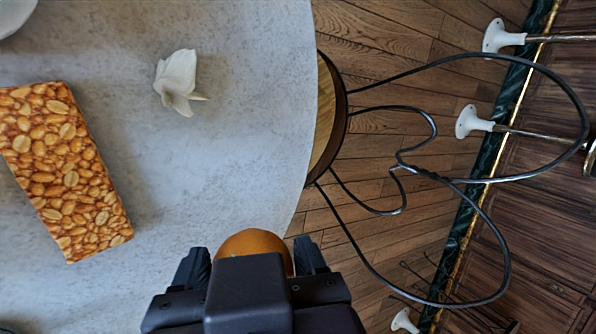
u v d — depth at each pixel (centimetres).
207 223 26.0
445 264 261.8
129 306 24.4
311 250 17.8
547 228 200.3
